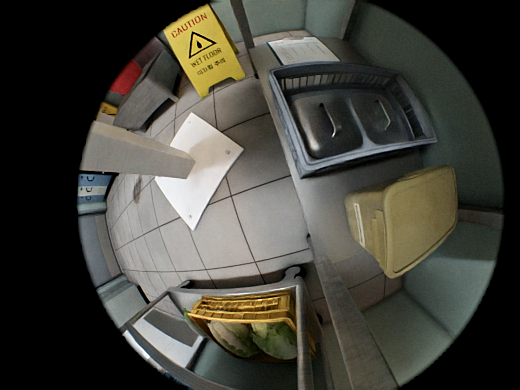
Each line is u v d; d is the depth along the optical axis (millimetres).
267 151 489
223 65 344
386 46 147
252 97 472
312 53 262
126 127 281
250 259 518
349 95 271
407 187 127
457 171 163
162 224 519
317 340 377
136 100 206
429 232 133
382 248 141
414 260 135
